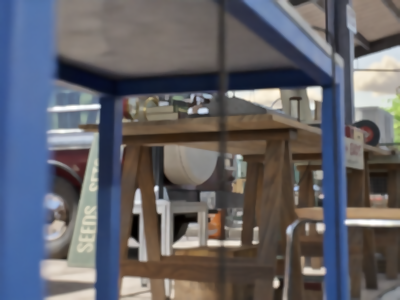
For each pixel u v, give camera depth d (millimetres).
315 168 4812
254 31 857
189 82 1332
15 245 347
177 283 3153
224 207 553
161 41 1058
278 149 2573
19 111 356
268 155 2580
